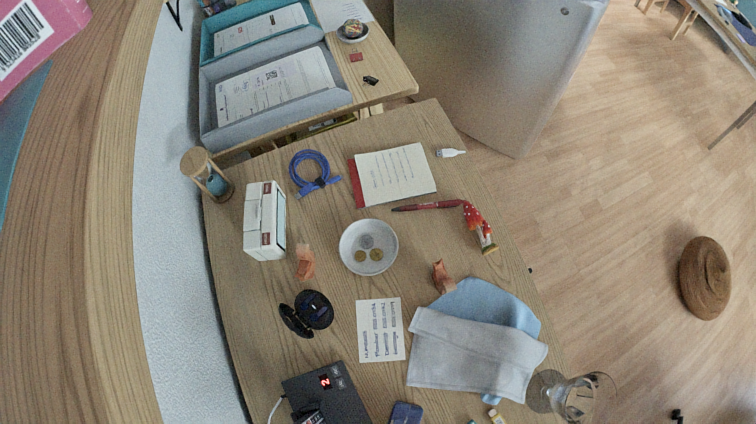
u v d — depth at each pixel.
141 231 0.402
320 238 0.587
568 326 1.160
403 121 0.681
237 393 0.491
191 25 0.865
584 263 1.260
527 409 0.447
